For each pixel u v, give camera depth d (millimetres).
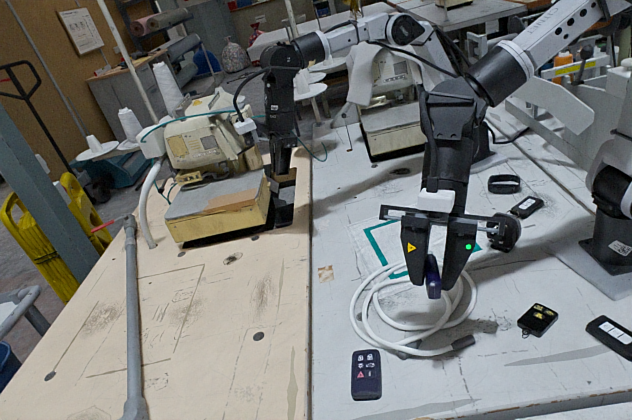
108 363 762
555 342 579
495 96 493
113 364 757
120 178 3742
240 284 869
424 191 461
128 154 4526
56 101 4018
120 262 1069
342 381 610
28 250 1703
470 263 752
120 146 1385
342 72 4405
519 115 1193
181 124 1011
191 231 999
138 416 606
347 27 810
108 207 3526
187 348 746
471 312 660
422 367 597
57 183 1495
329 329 703
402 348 607
